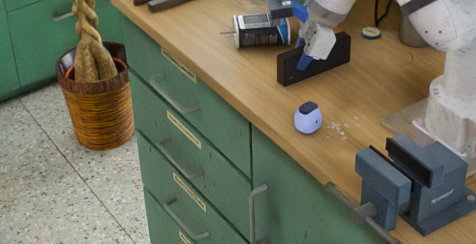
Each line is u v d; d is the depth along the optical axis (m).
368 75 1.690
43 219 2.723
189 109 1.835
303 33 1.620
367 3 1.903
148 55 1.968
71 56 2.906
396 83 1.669
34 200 2.790
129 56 2.070
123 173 2.881
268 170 1.694
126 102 2.884
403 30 1.761
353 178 1.464
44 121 3.105
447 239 1.356
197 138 1.921
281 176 1.659
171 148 2.076
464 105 1.468
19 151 2.980
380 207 1.312
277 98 1.634
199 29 1.825
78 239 2.655
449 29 1.295
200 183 2.010
